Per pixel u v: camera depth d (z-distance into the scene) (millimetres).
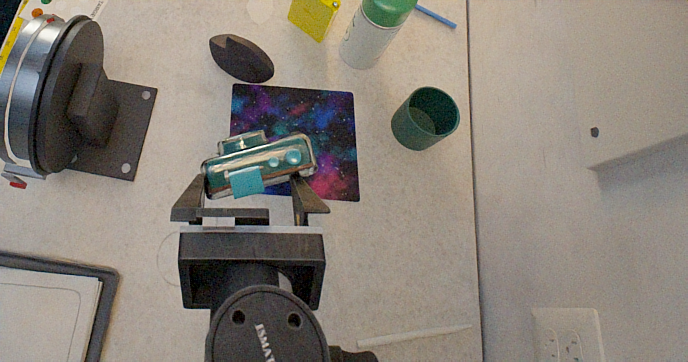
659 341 463
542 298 623
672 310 455
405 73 895
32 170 693
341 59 903
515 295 676
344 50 880
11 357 684
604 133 544
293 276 391
